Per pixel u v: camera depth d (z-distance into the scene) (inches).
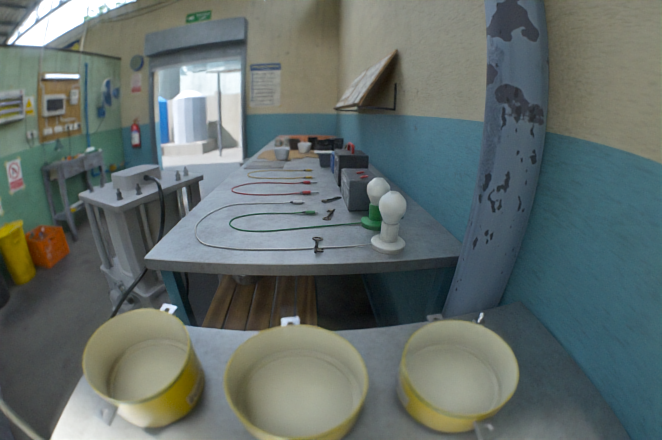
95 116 95.46
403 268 20.95
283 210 30.56
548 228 13.31
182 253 20.05
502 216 14.05
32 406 12.80
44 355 25.39
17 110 40.99
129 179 30.55
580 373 7.51
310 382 10.02
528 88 11.08
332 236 24.53
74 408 5.08
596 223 9.28
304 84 126.54
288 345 11.38
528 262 15.07
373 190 25.12
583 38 7.87
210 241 22.47
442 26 24.50
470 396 8.57
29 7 60.29
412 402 7.90
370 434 7.53
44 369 22.38
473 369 10.03
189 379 7.81
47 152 64.30
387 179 46.51
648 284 5.11
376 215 26.21
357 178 30.81
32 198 56.76
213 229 24.89
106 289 53.15
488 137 14.10
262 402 8.77
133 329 9.87
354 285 66.76
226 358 10.91
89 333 37.44
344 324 53.10
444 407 8.30
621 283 6.99
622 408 3.75
